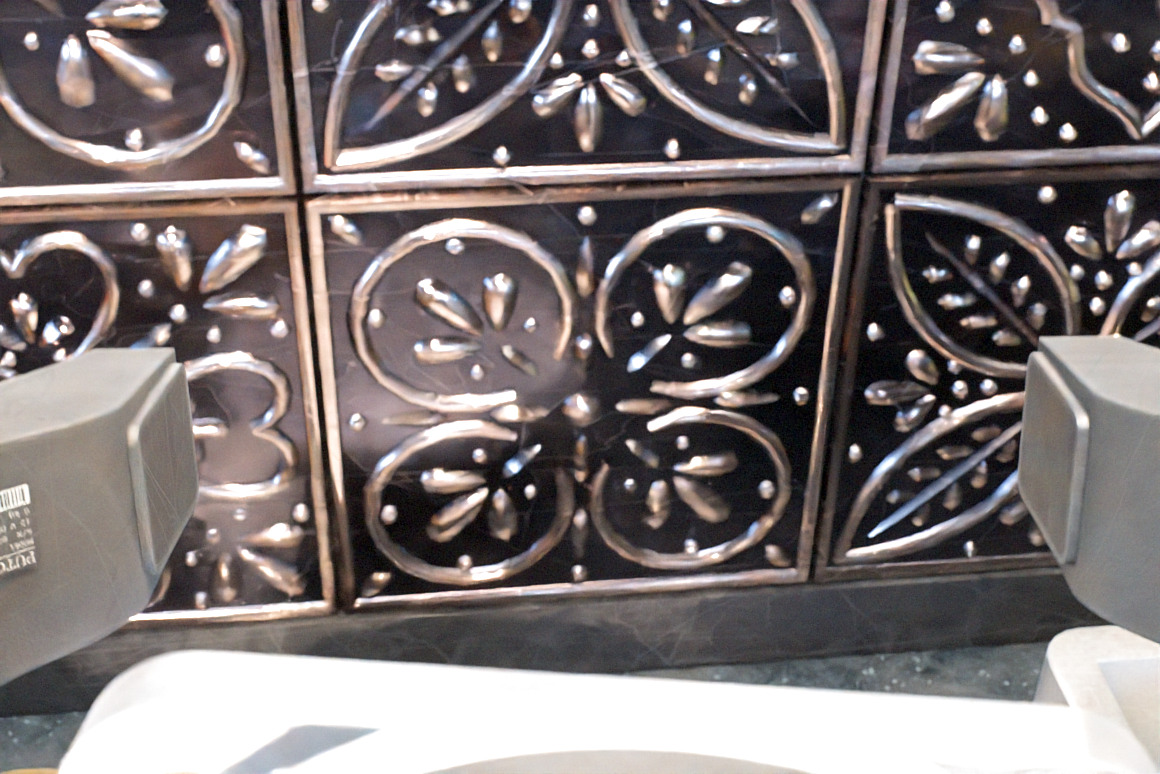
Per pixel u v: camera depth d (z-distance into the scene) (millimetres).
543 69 566
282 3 545
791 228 620
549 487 681
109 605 151
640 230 612
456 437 656
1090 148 612
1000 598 745
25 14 536
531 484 679
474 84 569
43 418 145
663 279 624
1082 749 77
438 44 558
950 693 737
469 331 628
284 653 714
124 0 535
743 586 729
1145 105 605
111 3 535
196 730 76
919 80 587
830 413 678
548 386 650
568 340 634
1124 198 625
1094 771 75
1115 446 146
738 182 603
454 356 633
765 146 597
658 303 632
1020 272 643
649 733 66
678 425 670
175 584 689
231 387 632
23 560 143
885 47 577
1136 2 578
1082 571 153
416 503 678
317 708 76
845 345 653
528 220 604
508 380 646
